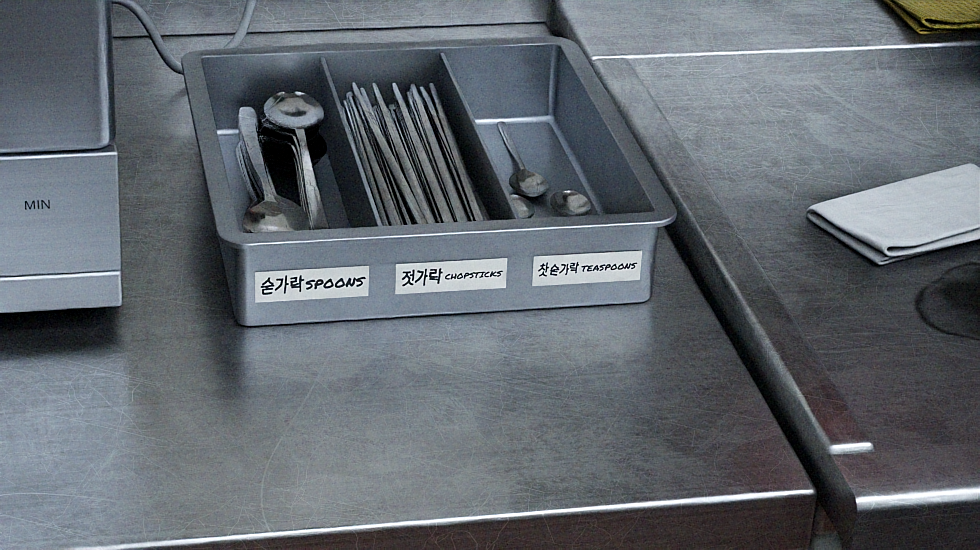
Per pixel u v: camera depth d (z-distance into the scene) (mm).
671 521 1169
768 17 1709
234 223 1280
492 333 1307
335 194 1447
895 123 1596
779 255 1410
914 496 1146
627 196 1383
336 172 1458
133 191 1446
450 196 1367
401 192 1367
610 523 1161
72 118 1219
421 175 1407
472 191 1373
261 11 1677
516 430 1217
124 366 1256
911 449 1182
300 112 1484
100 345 1275
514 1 1715
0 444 1181
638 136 1514
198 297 1328
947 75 1677
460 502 1154
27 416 1206
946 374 1291
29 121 1214
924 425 1241
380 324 1310
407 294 1309
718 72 1653
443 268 1304
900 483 1152
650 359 1290
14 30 1188
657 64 1640
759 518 1180
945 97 1641
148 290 1333
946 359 1306
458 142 1474
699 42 1659
